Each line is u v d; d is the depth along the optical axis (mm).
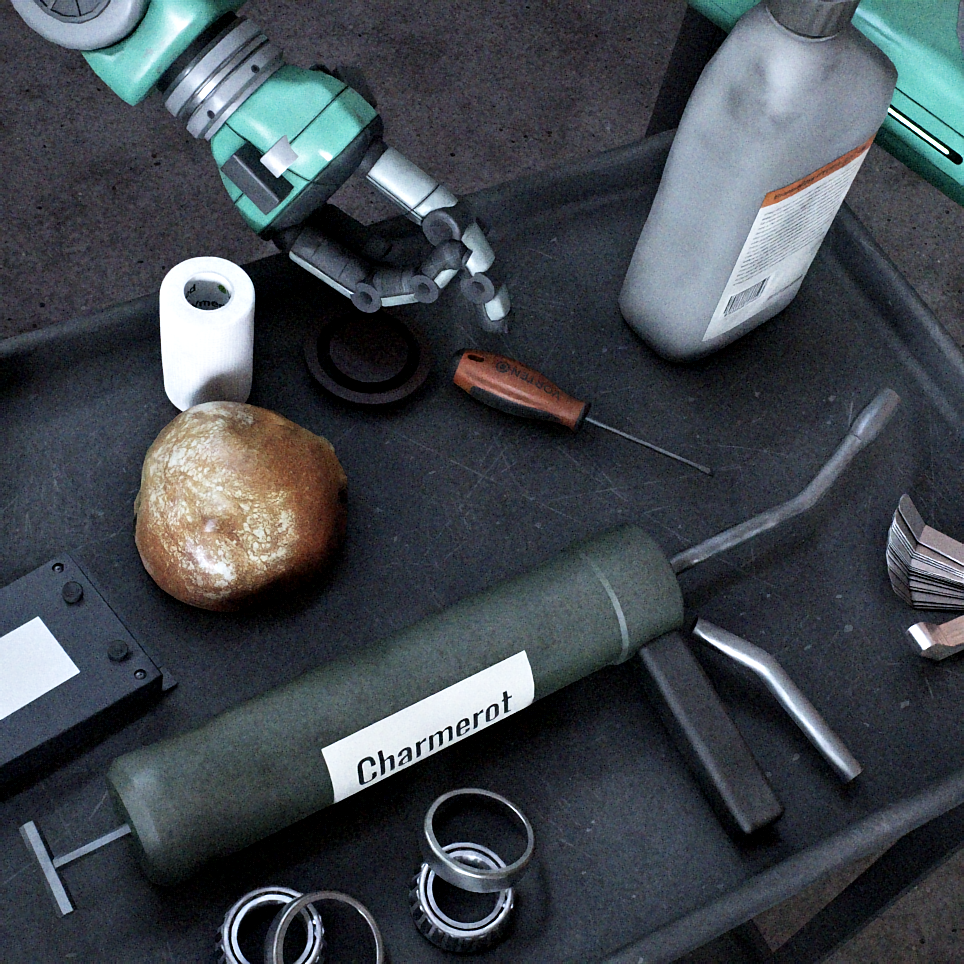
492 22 2166
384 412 812
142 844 629
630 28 2200
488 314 784
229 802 639
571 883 695
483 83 2102
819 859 687
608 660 721
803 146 720
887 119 987
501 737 727
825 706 760
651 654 722
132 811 629
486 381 805
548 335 854
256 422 742
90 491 763
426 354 820
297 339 828
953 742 760
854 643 781
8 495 755
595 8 2211
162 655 724
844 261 904
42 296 1816
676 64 1214
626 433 827
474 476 799
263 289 822
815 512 819
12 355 766
